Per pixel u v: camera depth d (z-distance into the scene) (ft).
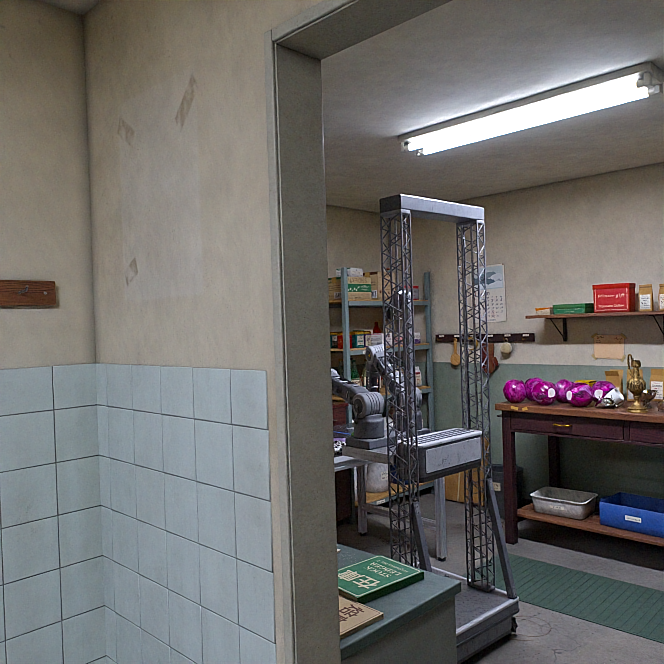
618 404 12.592
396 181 14.106
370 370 11.217
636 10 6.530
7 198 5.731
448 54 7.458
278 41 4.209
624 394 13.828
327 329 4.535
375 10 3.824
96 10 6.054
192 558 5.144
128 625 5.960
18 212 5.796
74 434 6.118
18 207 5.797
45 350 5.948
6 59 5.743
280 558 4.381
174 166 5.174
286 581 4.283
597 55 7.628
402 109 9.337
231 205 4.649
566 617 9.959
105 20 5.932
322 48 4.326
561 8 6.435
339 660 4.569
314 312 4.445
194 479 5.088
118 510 6.029
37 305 5.867
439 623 5.558
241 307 4.603
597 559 12.284
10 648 5.678
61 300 6.062
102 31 5.981
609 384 12.521
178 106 5.105
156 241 5.410
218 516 4.868
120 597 6.056
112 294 6.005
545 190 14.958
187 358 5.127
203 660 5.077
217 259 4.793
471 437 9.311
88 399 6.222
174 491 5.308
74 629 6.089
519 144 11.428
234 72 4.574
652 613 9.962
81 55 6.239
